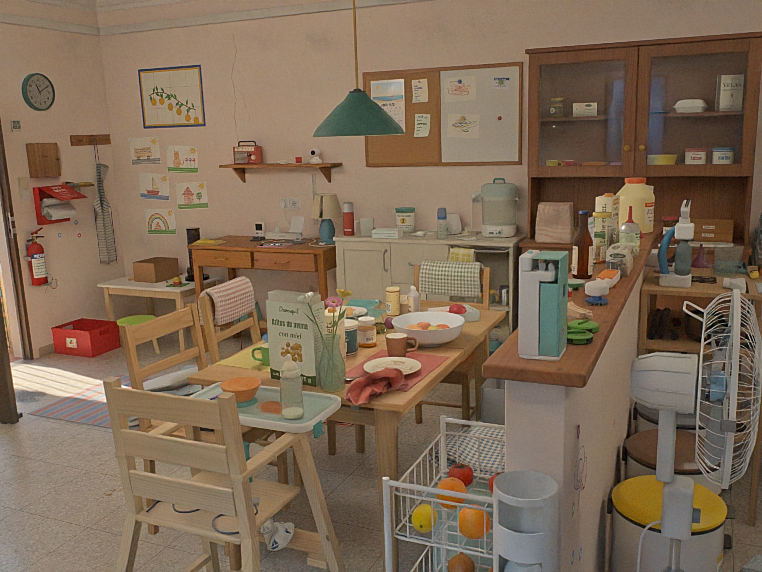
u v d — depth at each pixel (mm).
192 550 2828
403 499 3164
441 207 4922
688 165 3994
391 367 2522
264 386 2334
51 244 5468
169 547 2854
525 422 1460
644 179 3042
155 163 5808
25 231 5253
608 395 2080
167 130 5697
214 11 5311
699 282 2919
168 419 1828
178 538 2916
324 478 3380
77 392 4620
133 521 1996
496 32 4540
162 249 5962
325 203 4957
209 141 5561
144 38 5606
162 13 5494
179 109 5608
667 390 1482
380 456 2319
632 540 1962
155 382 4011
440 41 4693
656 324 3068
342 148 5126
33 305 5352
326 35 4999
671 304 4062
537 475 1462
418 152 4894
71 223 5628
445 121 4776
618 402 2351
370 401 2241
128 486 1971
